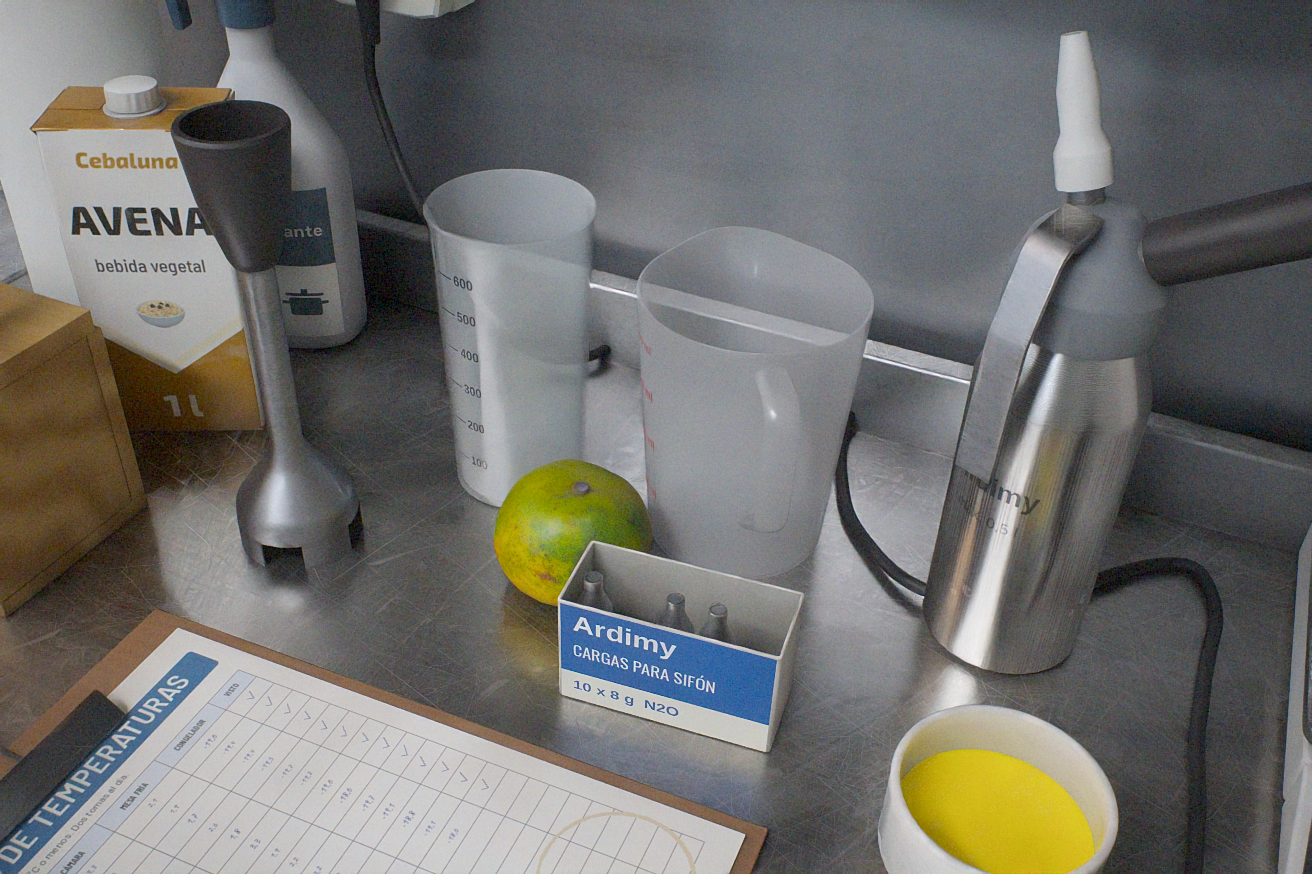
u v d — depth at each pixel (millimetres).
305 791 548
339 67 849
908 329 774
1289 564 695
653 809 546
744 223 782
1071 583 585
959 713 540
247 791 547
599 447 761
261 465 657
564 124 799
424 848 527
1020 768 548
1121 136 659
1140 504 727
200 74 905
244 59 737
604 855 527
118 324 713
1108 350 512
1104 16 631
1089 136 501
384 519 701
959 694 610
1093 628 650
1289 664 634
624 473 741
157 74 796
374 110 856
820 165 740
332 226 788
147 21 778
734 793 559
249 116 572
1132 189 671
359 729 576
